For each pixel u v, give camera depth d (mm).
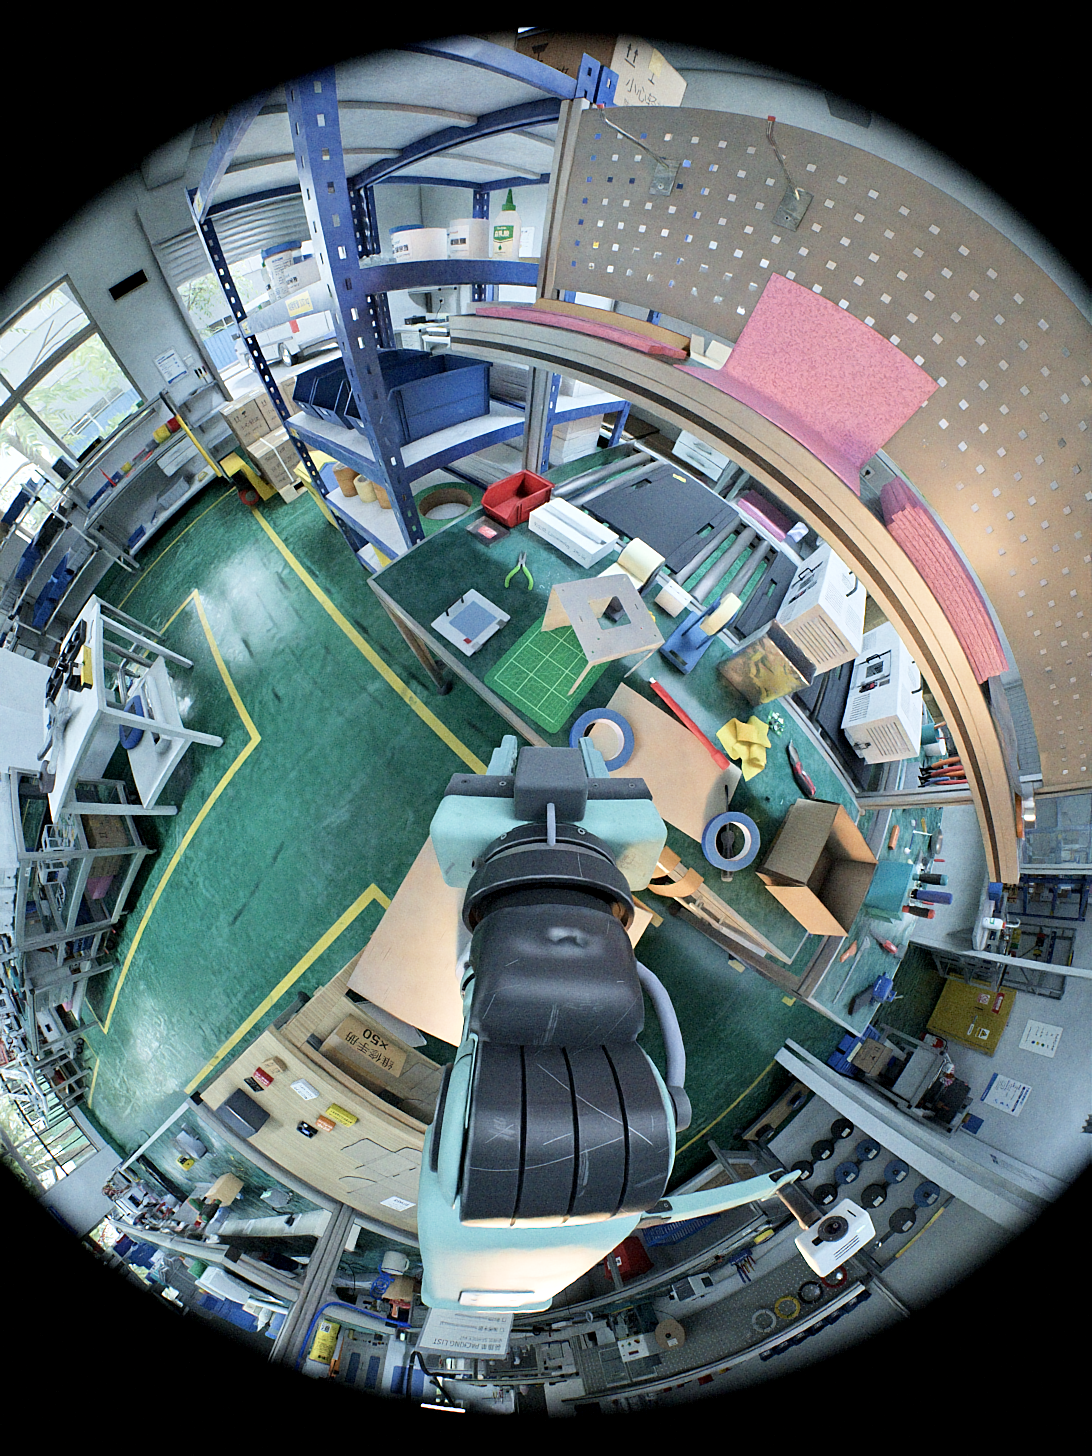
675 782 538
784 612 626
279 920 933
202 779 1009
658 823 124
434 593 573
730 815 498
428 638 548
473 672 543
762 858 525
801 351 125
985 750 146
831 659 524
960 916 590
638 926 599
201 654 1151
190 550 1294
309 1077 276
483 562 606
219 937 820
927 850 564
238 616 1240
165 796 928
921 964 1200
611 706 558
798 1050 879
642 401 222
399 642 1327
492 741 1274
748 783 561
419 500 848
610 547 633
